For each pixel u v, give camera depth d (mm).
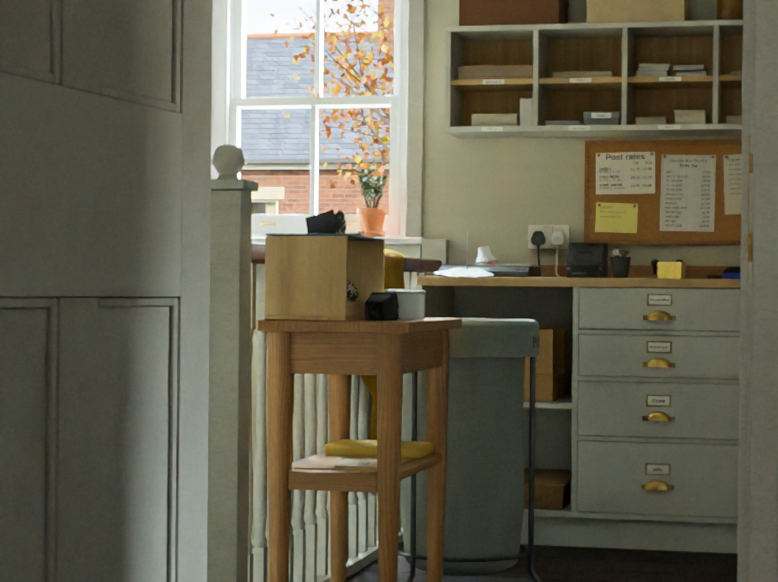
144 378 2550
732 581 5190
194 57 2675
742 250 2611
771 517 2543
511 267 6128
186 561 2664
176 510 2639
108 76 2435
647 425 5778
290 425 4296
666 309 5765
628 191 6373
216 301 4121
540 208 6460
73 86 2317
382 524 4221
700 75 6139
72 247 2318
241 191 4114
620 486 5797
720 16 6155
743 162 2611
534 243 6405
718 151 6305
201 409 2711
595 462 5815
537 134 6348
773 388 2543
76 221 2327
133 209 2485
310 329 4226
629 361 5791
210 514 4123
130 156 2475
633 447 5788
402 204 6706
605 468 5808
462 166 6525
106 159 2406
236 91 6933
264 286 4418
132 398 2514
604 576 5258
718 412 5727
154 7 2570
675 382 6299
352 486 4241
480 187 6510
